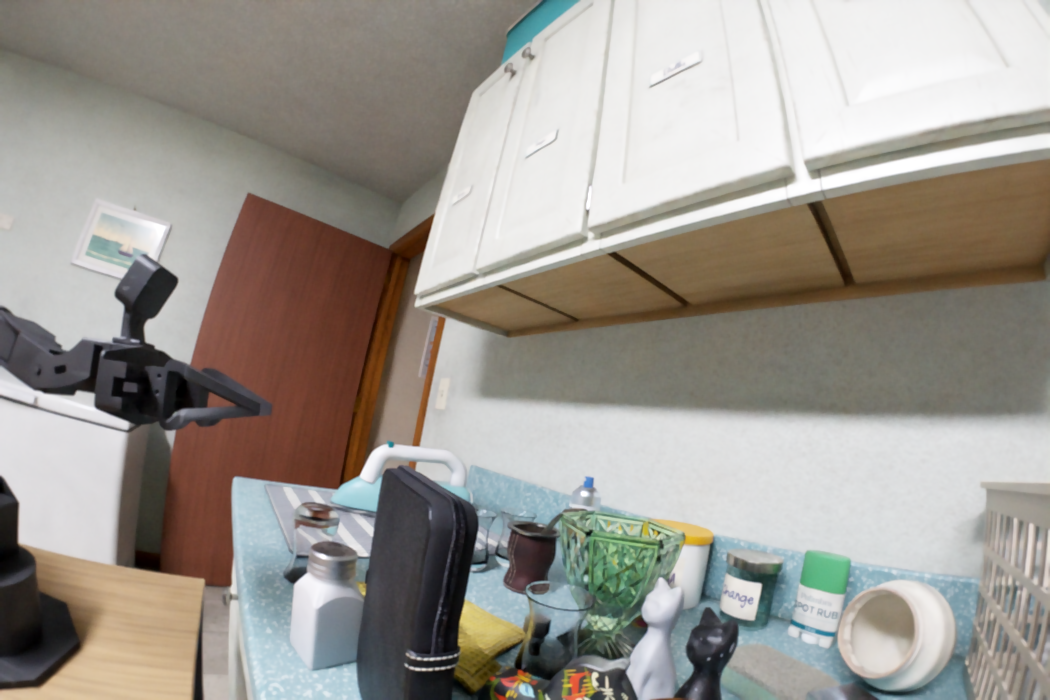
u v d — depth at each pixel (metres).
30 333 0.213
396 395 2.500
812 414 0.538
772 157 0.355
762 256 0.509
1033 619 0.119
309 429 1.993
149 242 1.589
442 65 1.401
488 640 0.351
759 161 0.366
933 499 0.378
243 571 0.364
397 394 2.504
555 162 0.661
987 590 0.223
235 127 1.827
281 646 0.258
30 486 0.829
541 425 0.991
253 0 1.047
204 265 1.793
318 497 0.756
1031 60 0.153
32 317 1.181
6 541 0.194
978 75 0.195
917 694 0.227
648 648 0.278
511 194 0.757
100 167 1.384
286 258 1.937
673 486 0.686
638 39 0.582
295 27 1.201
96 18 0.920
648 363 0.799
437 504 0.192
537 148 0.715
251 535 0.467
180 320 1.710
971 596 0.285
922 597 0.252
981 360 0.366
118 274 1.483
